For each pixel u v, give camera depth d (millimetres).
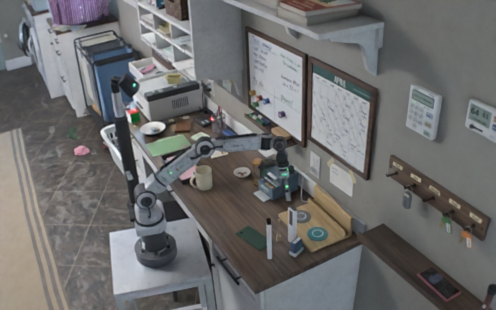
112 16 4622
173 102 2932
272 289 1841
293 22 1528
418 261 1651
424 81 1450
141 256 1865
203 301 2384
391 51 1539
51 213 3435
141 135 2808
